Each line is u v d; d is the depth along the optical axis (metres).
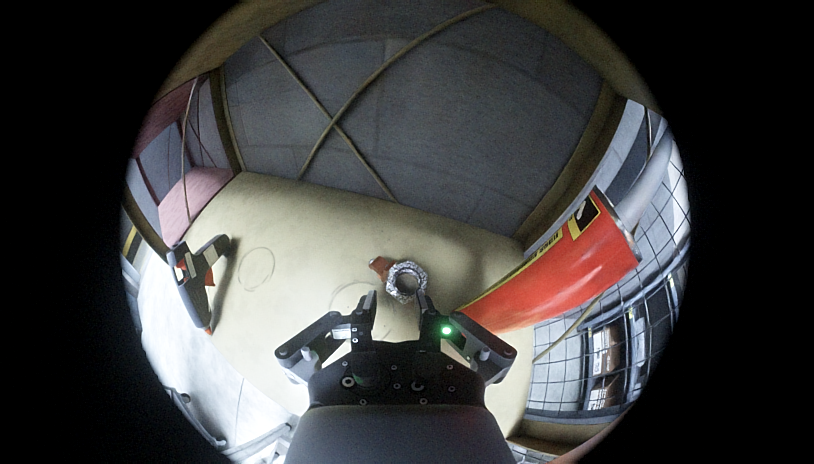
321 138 0.241
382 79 0.165
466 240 0.294
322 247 0.241
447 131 0.209
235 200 0.268
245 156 0.311
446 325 0.104
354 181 0.321
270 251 0.217
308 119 0.225
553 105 0.118
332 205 0.300
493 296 0.116
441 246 0.277
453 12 0.064
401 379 0.055
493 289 0.122
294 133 0.250
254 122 0.226
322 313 0.181
